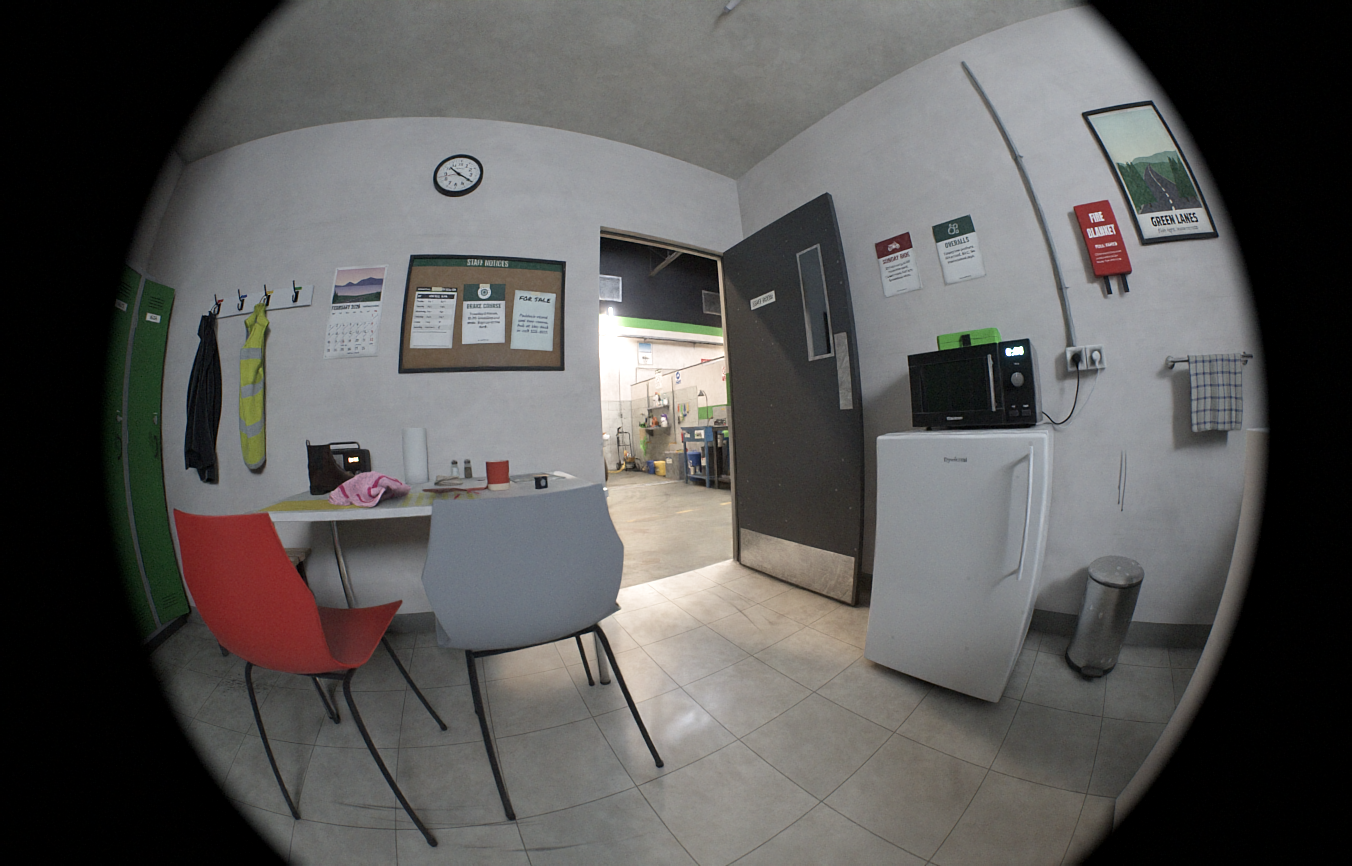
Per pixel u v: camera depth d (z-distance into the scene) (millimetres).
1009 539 691
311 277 1034
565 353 1756
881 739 700
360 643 513
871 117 1371
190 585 185
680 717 939
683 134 1868
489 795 534
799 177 1892
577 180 1767
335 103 790
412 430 1252
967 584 786
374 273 1224
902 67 1076
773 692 1028
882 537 1053
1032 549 628
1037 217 831
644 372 9177
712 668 1209
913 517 959
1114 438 684
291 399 1015
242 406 756
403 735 646
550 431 1713
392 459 1306
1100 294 674
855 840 393
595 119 1655
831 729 798
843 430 1609
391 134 1151
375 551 1229
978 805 341
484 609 569
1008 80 665
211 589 215
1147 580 481
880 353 1613
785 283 1850
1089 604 604
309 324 1054
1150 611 431
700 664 1241
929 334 1378
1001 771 401
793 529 1895
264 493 909
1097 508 737
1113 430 688
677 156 2098
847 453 1593
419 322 1366
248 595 267
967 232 1126
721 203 2311
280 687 545
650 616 1661
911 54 963
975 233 1094
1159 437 503
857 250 1647
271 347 934
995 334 945
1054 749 354
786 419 1919
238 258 731
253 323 803
